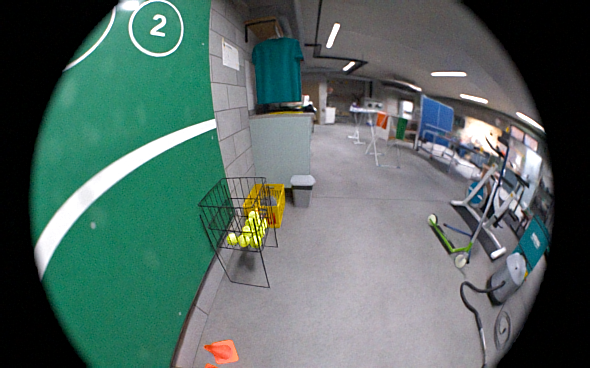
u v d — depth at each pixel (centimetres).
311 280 98.7
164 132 42.9
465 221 124.0
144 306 30.0
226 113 97.7
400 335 57.2
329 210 160.6
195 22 32.1
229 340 63.4
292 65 112.9
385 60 302.9
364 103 696.5
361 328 67.5
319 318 76.4
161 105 37.8
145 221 37.8
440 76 241.4
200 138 65.9
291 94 131.3
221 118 92.4
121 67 14.7
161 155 43.5
